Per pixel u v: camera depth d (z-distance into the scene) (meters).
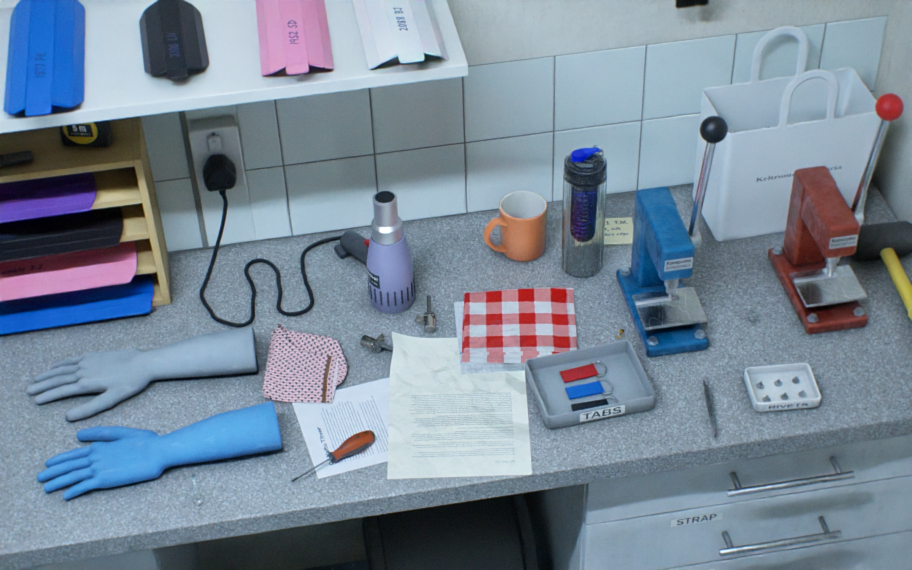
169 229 2.621
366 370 2.423
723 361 2.412
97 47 2.210
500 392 2.376
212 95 2.110
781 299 2.515
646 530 2.446
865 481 2.458
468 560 2.753
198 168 2.505
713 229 2.633
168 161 2.529
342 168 2.597
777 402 2.315
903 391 2.350
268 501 2.228
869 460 2.424
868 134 2.538
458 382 2.395
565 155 2.659
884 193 2.746
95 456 2.257
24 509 2.232
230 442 2.253
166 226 2.616
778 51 2.589
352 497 2.228
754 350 2.428
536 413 2.341
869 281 2.541
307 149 2.560
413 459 2.278
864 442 2.393
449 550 2.753
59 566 2.270
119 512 2.221
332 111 2.518
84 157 2.366
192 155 2.488
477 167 2.644
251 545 3.199
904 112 2.613
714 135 2.175
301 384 2.384
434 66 2.144
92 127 2.354
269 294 2.566
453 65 2.144
